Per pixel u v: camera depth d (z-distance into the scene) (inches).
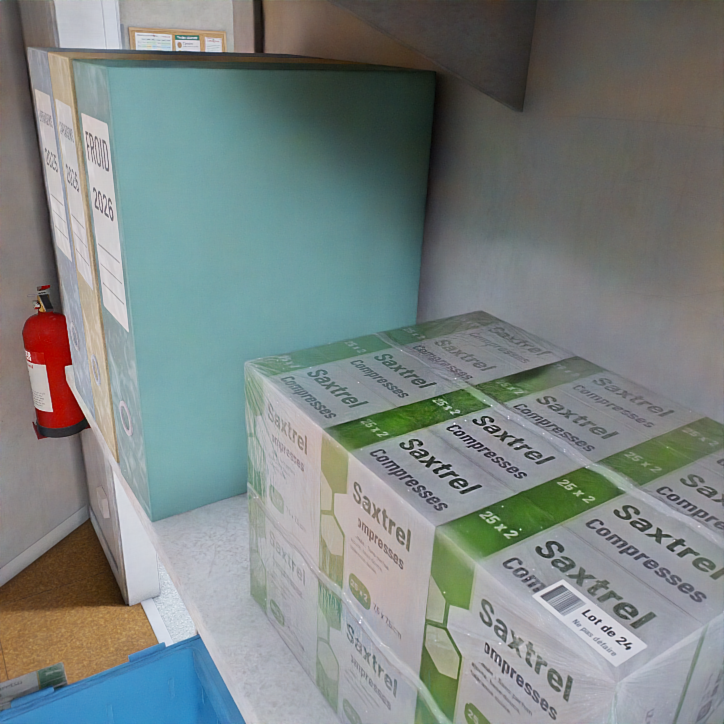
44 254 93.83
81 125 19.27
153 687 34.40
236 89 18.30
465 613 11.03
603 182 17.69
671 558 10.81
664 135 16.05
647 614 9.73
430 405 14.90
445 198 23.05
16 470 97.11
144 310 19.18
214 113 18.21
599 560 10.69
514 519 11.51
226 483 22.96
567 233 18.99
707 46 14.84
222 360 21.13
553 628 9.42
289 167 19.96
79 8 66.72
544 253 19.83
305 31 28.57
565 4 17.66
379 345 17.63
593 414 14.86
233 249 19.96
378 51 24.64
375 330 24.02
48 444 101.62
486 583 10.43
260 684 16.78
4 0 81.02
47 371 84.46
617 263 17.80
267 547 17.61
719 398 16.12
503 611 10.23
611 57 16.83
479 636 10.85
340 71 19.73
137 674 33.64
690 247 16.03
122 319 19.85
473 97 21.06
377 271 23.11
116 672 33.30
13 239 88.82
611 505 11.97
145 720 34.81
